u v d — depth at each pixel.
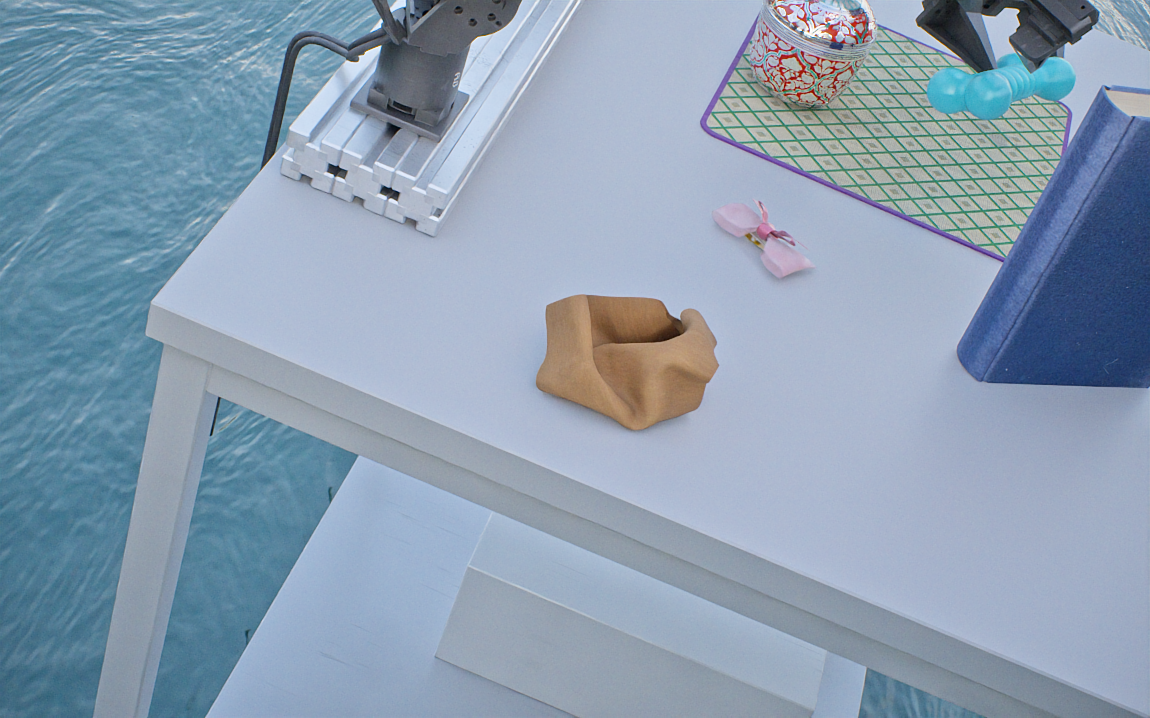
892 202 1.455
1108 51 1.822
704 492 1.115
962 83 1.367
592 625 1.743
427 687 1.795
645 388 1.135
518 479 1.104
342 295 1.160
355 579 1.878
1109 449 1.280
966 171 1.532
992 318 1.273
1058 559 1.167
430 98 1.248
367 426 1.112
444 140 1.265
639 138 1.420
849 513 1.141
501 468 1.102
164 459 1.190
